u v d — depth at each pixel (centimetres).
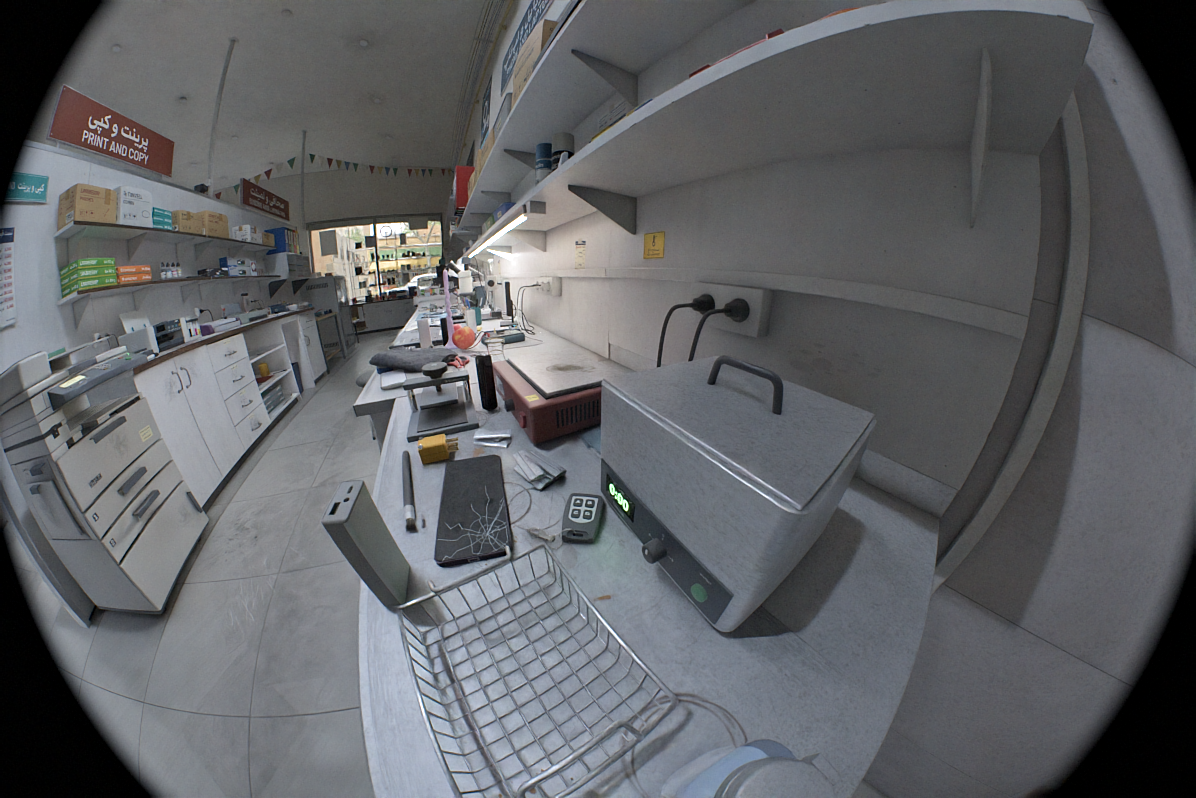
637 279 65.7
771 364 40.7
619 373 48.8
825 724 7.6
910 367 23.5
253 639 33.6
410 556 21.0
